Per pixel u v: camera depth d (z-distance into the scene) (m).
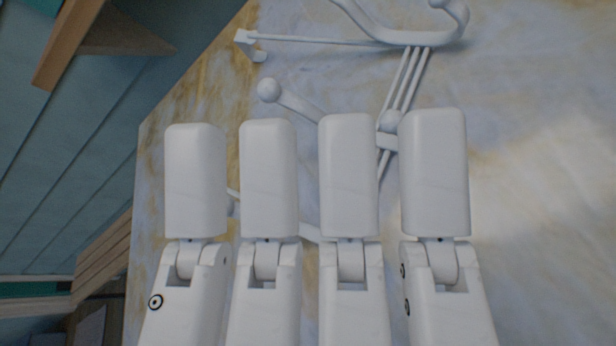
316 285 0.230
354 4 0.221
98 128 1.008
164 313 0.058
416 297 0.054
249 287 0.059
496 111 0.185
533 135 0.168
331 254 0.061
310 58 0.321
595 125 0.153
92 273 1.439
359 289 0.207
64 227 1.473
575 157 0.154
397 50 0.249
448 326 0.050
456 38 0.200
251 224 0.061
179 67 0.891
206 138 0.064
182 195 0.064
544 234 0.152
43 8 0.630
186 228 0.063
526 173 0.165
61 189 1.220
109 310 2.179
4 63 0.747
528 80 0.179
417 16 0.246
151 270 0.403
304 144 0.286
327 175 0.060
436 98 0.213
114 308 2.133
